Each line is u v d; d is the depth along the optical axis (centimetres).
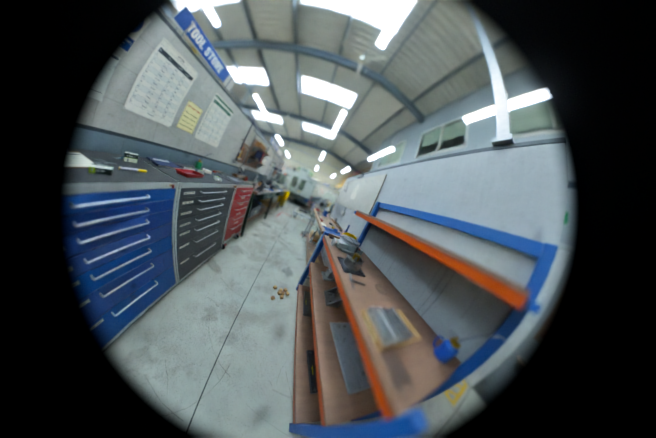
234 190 118.5
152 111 33.2
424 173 81.0
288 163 1140.2
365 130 605.3
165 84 30.3
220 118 103.9
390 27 46.4
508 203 21.8
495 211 27.5
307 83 388.7
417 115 287.1
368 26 118.3
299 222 444.3
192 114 67.9
